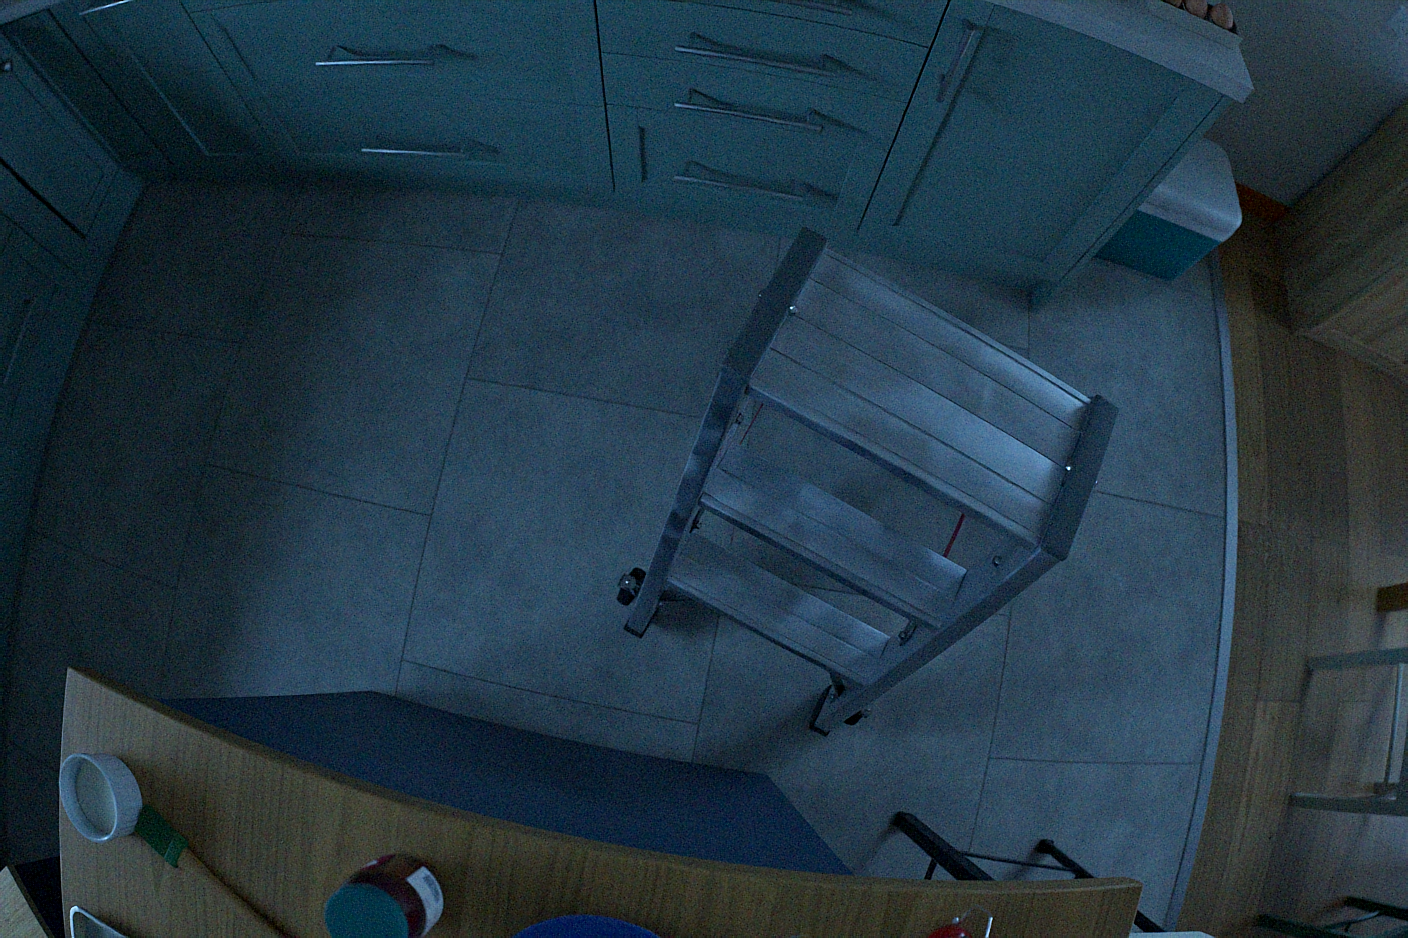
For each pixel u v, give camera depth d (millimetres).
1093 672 1486
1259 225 1802
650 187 1521
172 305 1657
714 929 550
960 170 1274
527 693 1463
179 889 531
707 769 1377
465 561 1524
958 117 1138
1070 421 825
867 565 1005
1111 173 1152
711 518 1556
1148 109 970
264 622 1477
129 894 522
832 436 823
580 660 1482
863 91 1125
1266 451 1622
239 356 1624
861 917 553
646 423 1601
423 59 1136
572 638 1492
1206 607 1522
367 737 948
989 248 1488
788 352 837
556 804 836
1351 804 1164
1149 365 1666
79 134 1366
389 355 1628
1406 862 1303
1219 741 1440
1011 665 1491
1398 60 1007
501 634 1490
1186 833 1386
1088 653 1497
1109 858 1378
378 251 1692
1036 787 1425
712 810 973
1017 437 819
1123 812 1405
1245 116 1481
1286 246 1741
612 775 1124
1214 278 1738
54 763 1352
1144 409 1637
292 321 1647
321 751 779
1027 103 1057
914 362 837
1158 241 1577
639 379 1624
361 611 1492
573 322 1653
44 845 1286
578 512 1554
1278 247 1785
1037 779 1429
